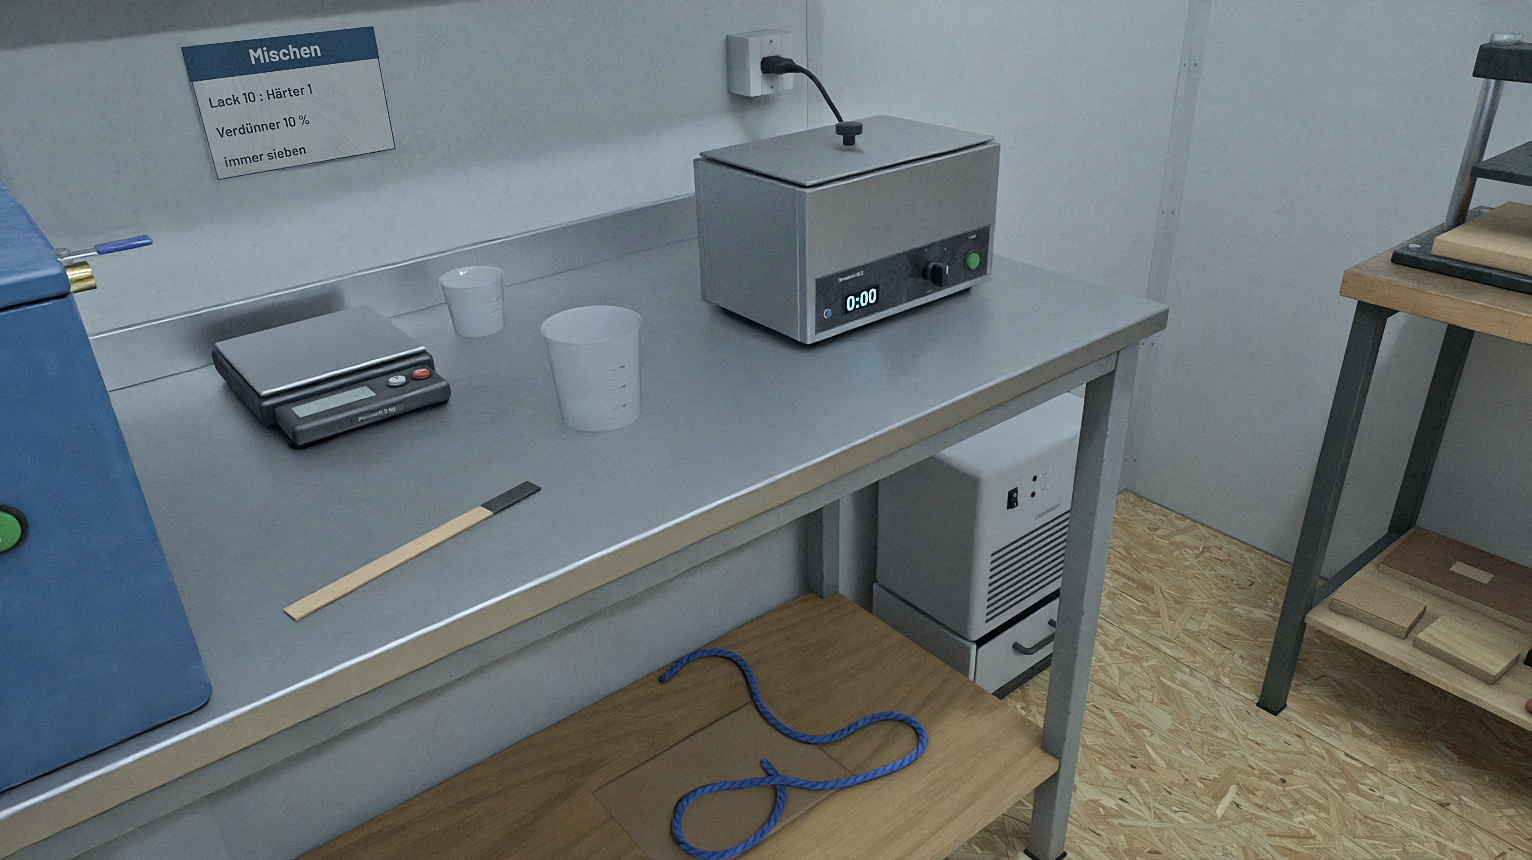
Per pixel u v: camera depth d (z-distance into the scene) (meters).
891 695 1.644
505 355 1.136
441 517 0.852
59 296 0.538
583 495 0.876
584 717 1.620
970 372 1.066
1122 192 2.134
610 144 1.363
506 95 1.253
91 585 0.591
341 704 0.729
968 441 1.732
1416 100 1.826
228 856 1.376
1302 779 1.758
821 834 1.412
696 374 1.080
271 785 1.379
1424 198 1.865
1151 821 1.690
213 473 0.926
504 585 0.768
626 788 1.492
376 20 1.133
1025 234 1.981
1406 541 1.939
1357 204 1.956
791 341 1.148
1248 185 2.105
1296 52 1.954
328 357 1.043
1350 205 1.966
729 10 1.405
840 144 1.177
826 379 1.061
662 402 1.025
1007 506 1.705
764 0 1.434
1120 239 2.189
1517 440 1.871
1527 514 1.896
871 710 1.616
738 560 1.796
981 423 1.094
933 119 1.720
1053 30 1.829
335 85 1.126
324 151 1.142
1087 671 1.459
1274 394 2.203
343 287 1.196
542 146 1.305
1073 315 1.192
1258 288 2.157
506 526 0.838
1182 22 2.060
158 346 1.096
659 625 1.730
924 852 1.381
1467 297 1.422
